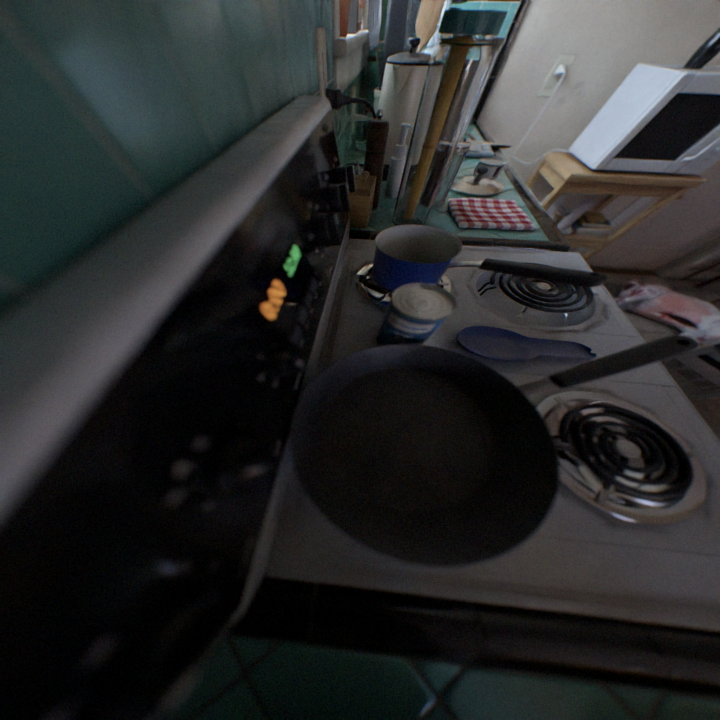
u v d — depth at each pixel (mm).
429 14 472
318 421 230
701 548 201
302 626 166
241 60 175
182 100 131
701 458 243
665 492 210
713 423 1142
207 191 122
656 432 257
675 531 207
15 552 52
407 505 197
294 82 274
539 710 151
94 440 66
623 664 158
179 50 125
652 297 1428
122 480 73
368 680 157
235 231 120
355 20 534
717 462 241
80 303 74
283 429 188
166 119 123
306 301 217
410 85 468
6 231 75
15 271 78
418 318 207
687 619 177
